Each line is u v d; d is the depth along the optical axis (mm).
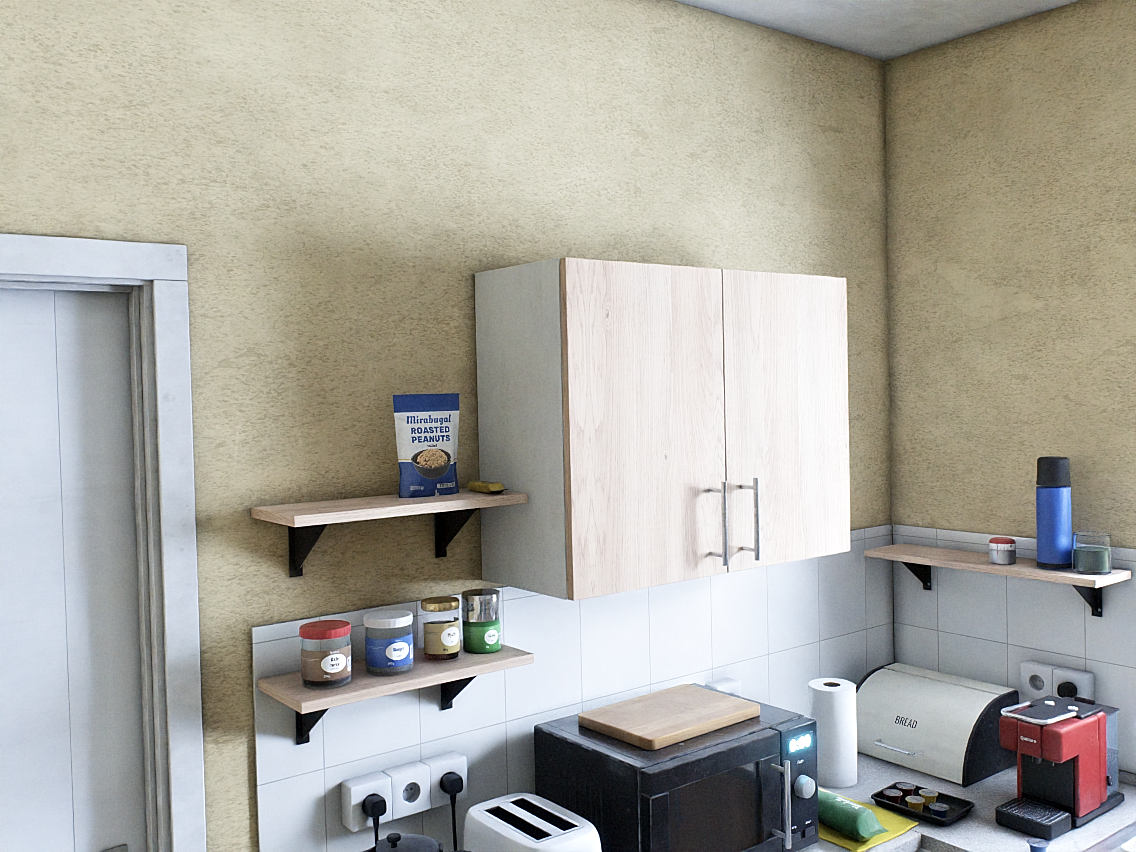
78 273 1640
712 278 2090
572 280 1873
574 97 2254
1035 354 2610
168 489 1727
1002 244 2668
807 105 2724
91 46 1660
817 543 2295
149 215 1717
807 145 2726
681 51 2447
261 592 1838
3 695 1645
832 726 2455
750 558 2164
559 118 2230
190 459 1749
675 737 1998
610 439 1930
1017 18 2607
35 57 1611
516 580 2020
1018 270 2637
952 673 2815
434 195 2045
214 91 1780
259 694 1828
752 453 2165
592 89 2285
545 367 1921
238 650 1814
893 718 2629
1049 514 2460
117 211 1686
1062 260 2547
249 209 1819
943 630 2832
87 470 1718
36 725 1674
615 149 2326
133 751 1766
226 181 1794
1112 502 2473
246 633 1822
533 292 1942
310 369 1890
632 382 1962
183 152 1749
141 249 1698
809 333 2273
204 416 1774
